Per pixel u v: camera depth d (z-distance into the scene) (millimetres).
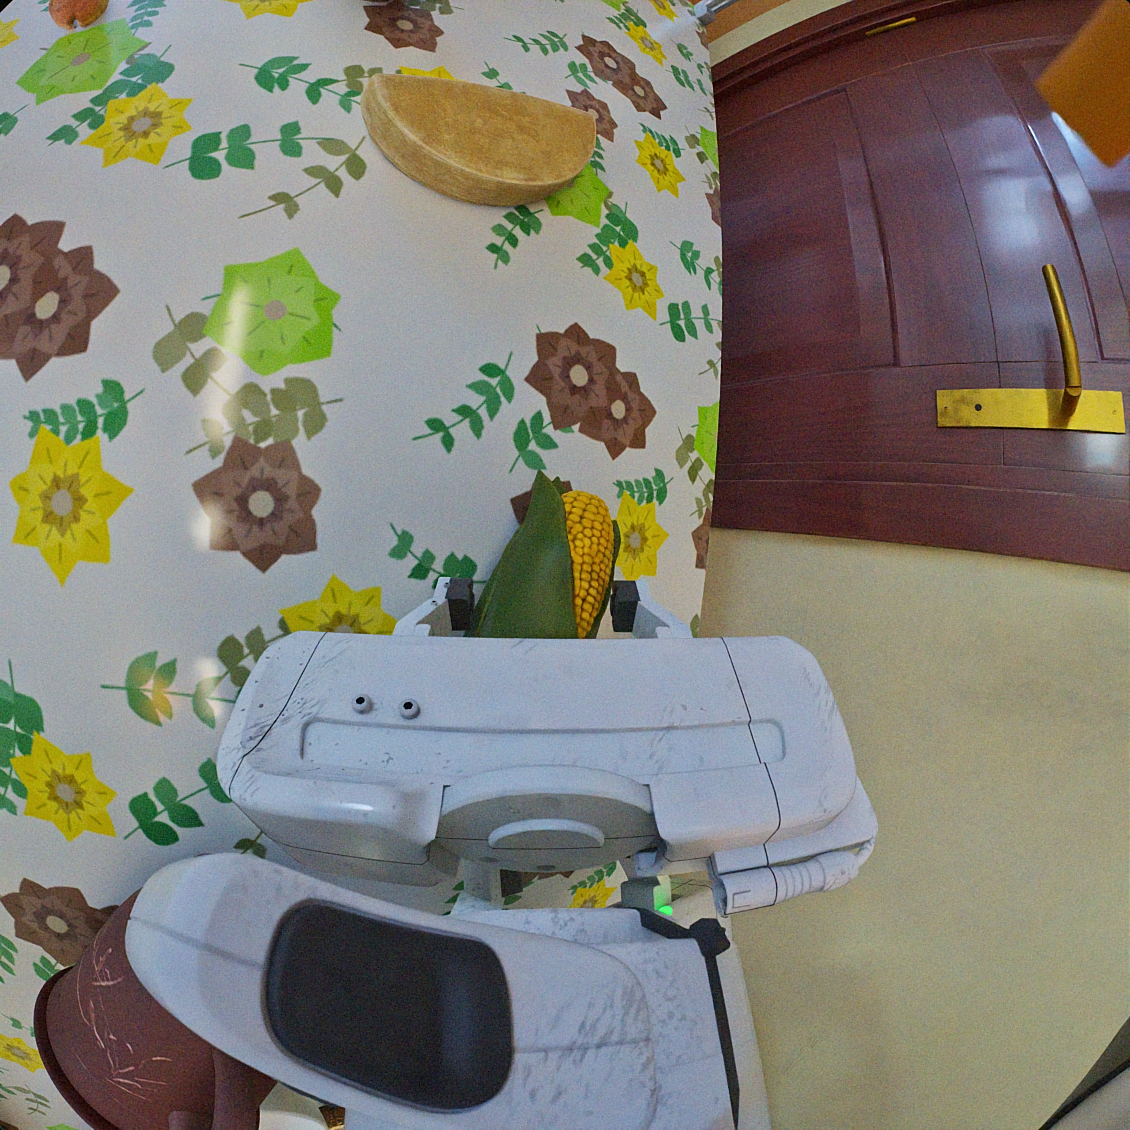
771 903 93
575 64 205
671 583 318
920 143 297
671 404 297
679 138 275
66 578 109
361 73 134
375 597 195
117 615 125
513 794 93
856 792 117
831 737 120
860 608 409
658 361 285
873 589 399
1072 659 235
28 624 98
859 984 328
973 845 279
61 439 101
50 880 92
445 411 203
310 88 123
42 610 103
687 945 61
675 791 107
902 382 382
